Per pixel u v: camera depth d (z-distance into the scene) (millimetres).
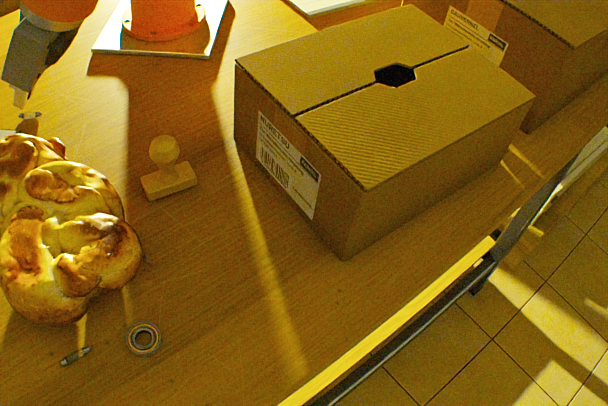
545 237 1604
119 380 404
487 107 498
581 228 1653
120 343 424
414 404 1231
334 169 435
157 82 635
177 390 406
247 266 488
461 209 561
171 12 659
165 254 485
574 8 604
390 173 426
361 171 423
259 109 498
